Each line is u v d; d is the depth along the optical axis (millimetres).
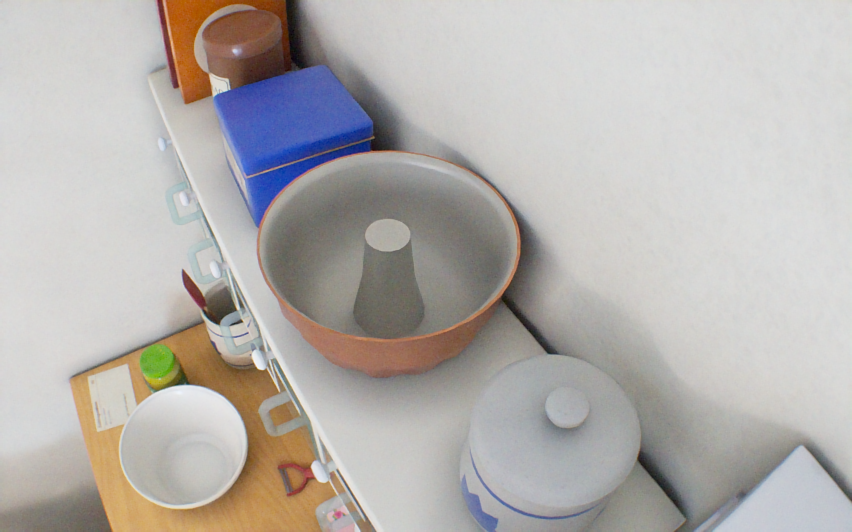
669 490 492
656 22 336
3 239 934
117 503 1038
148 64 910
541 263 554
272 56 741
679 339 424
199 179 732
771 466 370
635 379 488
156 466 1077
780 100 281
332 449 506
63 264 1051
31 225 957
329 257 627
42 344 1132
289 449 1157
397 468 496
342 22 736
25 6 716
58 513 1520
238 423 1075
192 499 1054
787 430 348
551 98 455
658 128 371
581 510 363
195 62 808
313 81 701
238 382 1253
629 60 369
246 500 1076
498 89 510
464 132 586
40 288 1049
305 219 592
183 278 1102
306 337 502
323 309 598
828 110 255
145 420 1079
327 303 606
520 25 450
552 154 481
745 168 320
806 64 257
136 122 966
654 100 365
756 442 379
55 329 1131
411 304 570
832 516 288
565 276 528
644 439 503
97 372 1240
